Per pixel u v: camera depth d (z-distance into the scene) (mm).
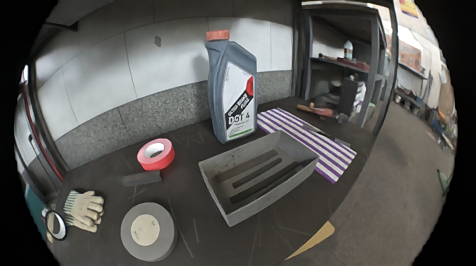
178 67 473
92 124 358
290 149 392
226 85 363
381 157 565
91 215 178
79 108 298
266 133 515
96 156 412
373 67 373
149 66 412
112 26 246
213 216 262
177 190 319
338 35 843
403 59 1120
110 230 182
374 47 318
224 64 328
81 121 322
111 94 373
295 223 230
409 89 1274
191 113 590
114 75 349
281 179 333
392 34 172
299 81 786
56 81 165
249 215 250
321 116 579
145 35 343
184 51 452
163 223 222
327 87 1075
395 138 682
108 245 144
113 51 302
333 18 536
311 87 939
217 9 411
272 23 549
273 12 515
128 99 423
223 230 234
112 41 279
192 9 370
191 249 194
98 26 205
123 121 441
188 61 481
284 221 239
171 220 230
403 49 971
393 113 1120
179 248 192
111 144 443
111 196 272
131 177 317
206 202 292
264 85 713
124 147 479
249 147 372
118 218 220
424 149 408
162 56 420
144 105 465
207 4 381
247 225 241
